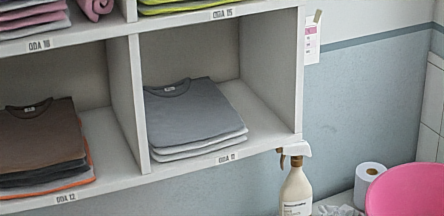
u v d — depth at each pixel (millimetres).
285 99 1152
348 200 1640
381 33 1596
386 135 1734
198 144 1036
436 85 1712
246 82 1328
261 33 1214
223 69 1334
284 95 1154
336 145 1627
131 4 873
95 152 1020
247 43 1290
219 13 963
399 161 1808
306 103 1518
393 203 1535
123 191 1285
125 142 1065
